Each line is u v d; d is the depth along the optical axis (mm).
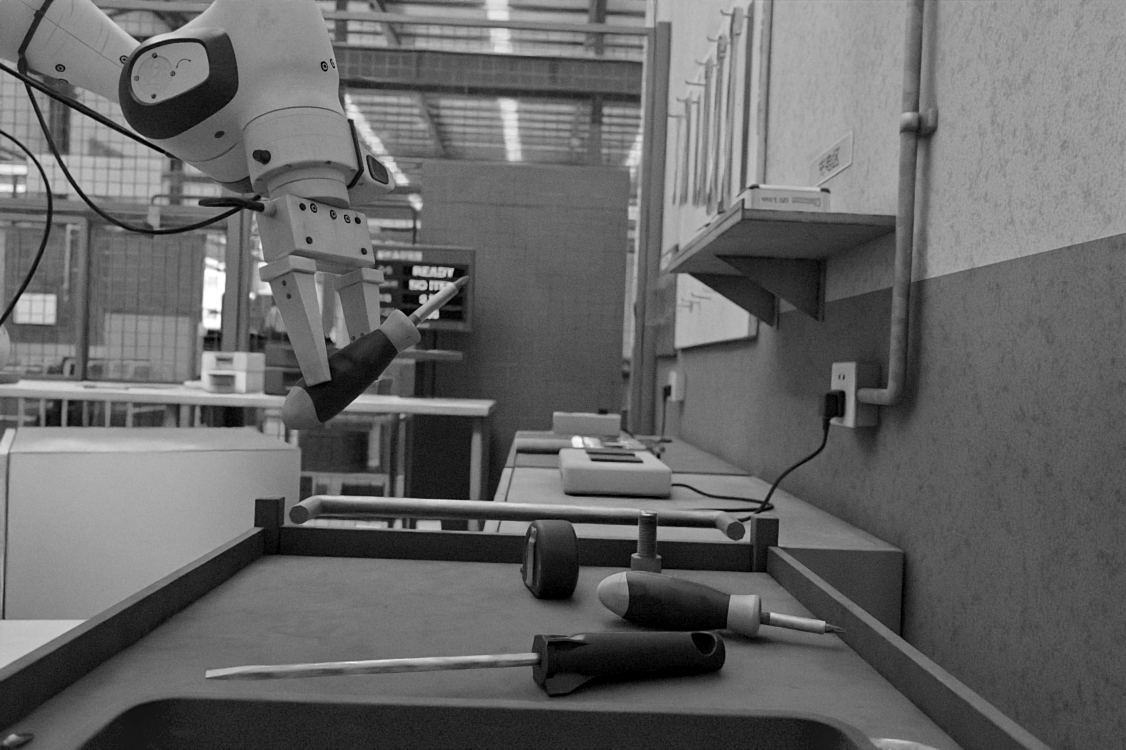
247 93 704
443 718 367
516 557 915
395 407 2750
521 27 3243
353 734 365
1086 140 717
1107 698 663
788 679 591
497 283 3330
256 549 875
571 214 3332
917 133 1016
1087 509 696
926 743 495
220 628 649
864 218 1066
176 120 703
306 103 698
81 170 3230
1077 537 707
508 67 23923
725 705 539
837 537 1091
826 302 1354
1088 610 690
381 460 6877
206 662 576
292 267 664
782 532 1110
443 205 3321
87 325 3265
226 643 616
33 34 770
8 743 439
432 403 2800
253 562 862
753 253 1347
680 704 538
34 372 8940
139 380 3273
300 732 365
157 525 1870
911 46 1013
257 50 698
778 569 868
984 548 852
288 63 700
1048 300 761
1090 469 694
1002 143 849
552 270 3334
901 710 543
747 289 1642
